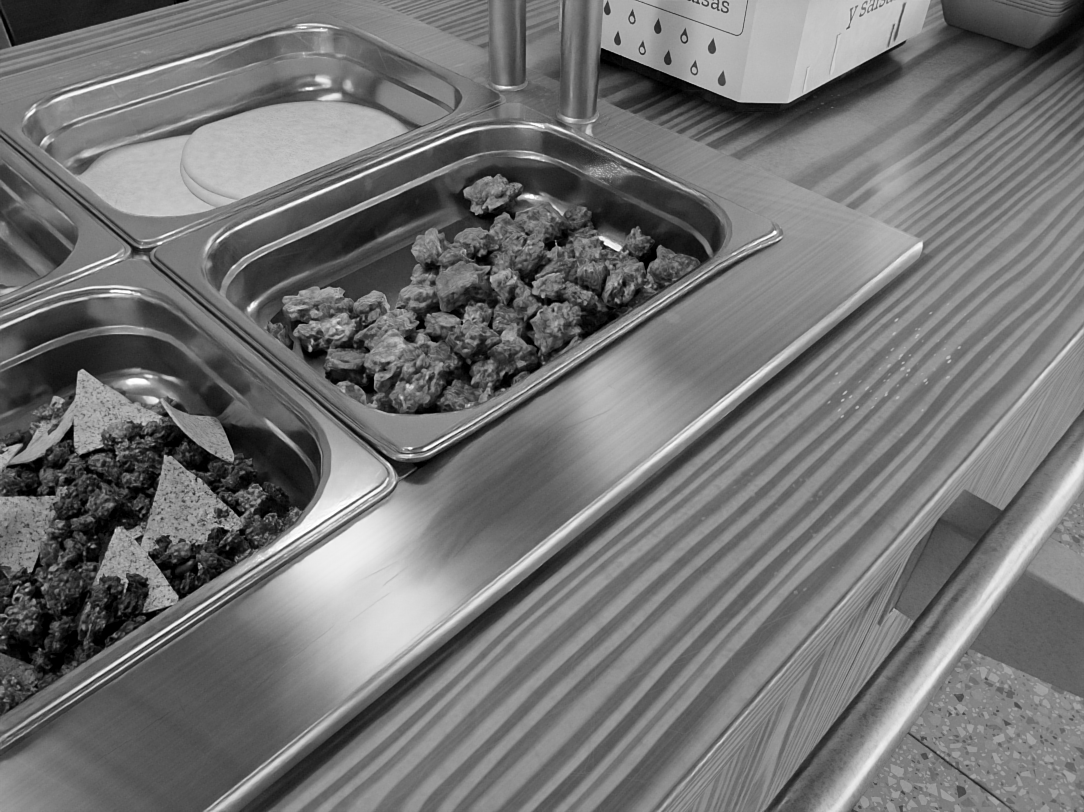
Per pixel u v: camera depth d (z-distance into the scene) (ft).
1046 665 1.978
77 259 1.822
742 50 2.327
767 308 1.797
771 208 2.078
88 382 1.681
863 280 1.877
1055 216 2.160
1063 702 4.472
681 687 1.230
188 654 1.203
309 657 1.204
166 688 1.166
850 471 1.532
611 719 1.193
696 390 1.613
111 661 1.170
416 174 2.238
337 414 1.523
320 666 1.195
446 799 1.111
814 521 1.450
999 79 2.738
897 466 1.544
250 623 1.240
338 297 1.949
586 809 1.106
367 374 1.840
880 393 1.679
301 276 2.103
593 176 2.276
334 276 2.141
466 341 1.757
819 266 1.910
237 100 2.728
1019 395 1.685
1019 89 2.689
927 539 2.039
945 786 4.146
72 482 1.582
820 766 1.430
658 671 1.247
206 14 2.954
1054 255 2.036
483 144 2.339
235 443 1.724
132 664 1.181
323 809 1.098
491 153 2.359
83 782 1.075
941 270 1.981
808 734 2.727
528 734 1.175
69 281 1.780
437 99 2.576
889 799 4.095
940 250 2.039
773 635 1.293
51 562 1.444
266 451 1.667
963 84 2.705
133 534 1.509
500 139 2.345
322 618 1.249
